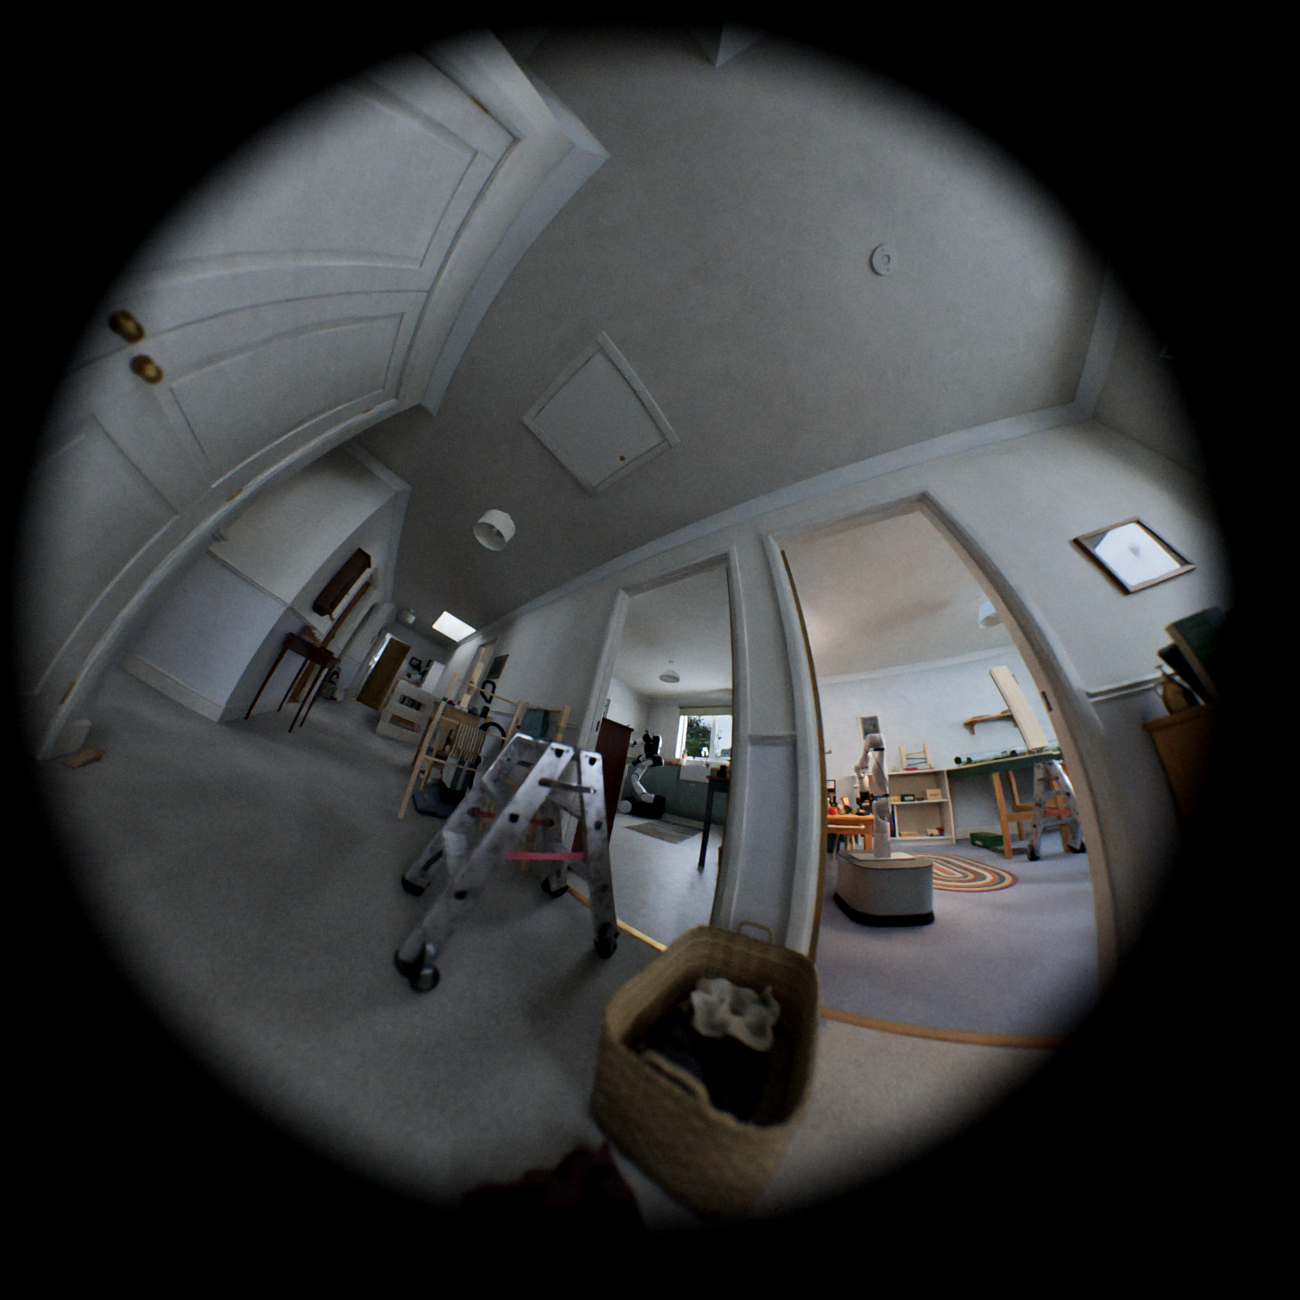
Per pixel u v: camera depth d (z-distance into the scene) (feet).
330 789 2.706
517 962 1.293
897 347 1.484
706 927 1.543
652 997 0.916
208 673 1.726
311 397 1.321
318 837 1.575
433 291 1.425
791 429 3.164
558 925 2.031
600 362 2.939
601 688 5.005
